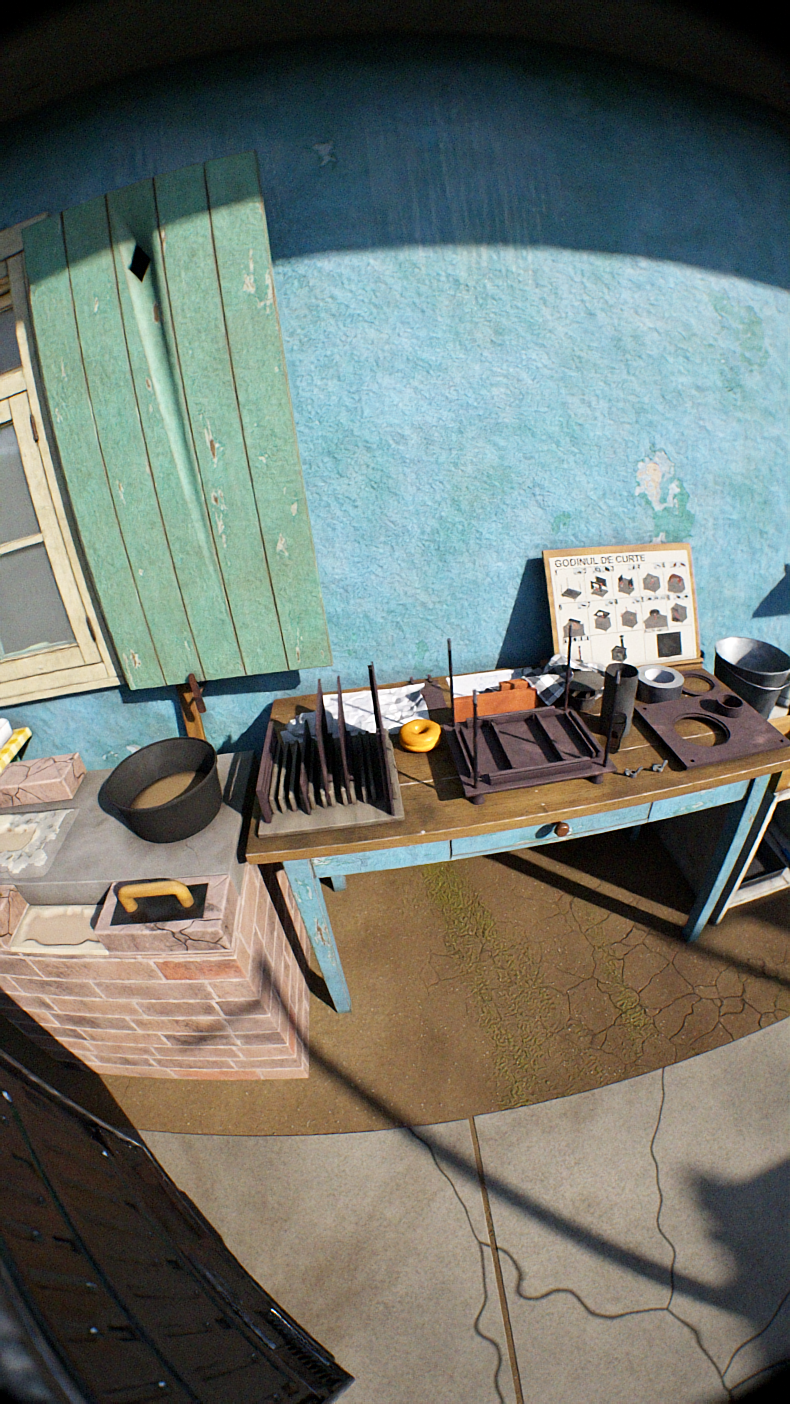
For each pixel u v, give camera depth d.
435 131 0.707
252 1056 1.053
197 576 1.126
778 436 1.091
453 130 0.705
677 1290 0.535
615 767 0.917
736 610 1.372
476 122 0.691
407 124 0.696
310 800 0.958
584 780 0.961
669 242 0.835
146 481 1.008
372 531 1.208
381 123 0.693
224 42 0.508
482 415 1.077
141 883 0.808
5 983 0.881
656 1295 0.541
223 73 0.580
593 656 1.264
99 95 0.557
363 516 1.187
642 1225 0.690
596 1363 0.443
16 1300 0.193
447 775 1.032
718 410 1.063
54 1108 0.704
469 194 0.797
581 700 1.150
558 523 1.220
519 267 0.893
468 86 0.634
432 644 1.372
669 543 1.223
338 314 0.940
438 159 0.748
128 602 1.153
